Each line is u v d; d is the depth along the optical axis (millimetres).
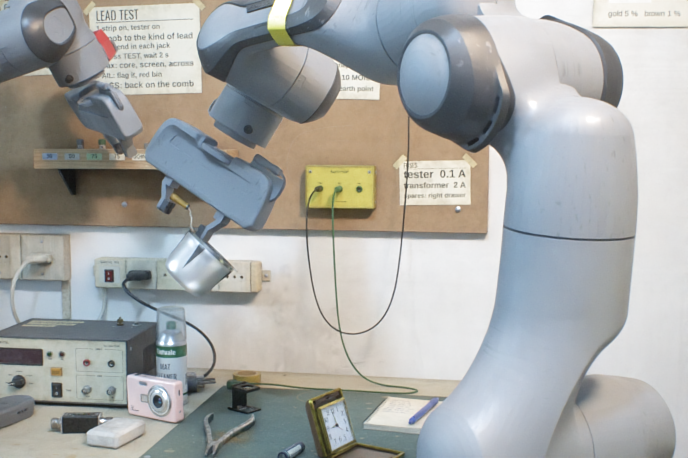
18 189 1725
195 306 1707
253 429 1337
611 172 737
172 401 1362
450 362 1634
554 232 744
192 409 1446
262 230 1670
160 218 1682
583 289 746
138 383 1398
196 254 1201
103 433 1257
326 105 1150
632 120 1538
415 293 1633
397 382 1615
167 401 1364
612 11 1522
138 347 1480
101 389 1446
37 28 1319
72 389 1453
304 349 1679
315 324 1670
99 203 1700
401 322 1642
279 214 1642
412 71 782
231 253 1684
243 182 1224
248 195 1216
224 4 1114
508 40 775
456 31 761
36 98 1700
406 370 1650
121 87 1668
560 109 750
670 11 1507
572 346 752
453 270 1617
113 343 1435
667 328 1563
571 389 752
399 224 1607
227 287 1657
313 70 1126
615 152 738
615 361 1584
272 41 1025
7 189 1729
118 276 1691
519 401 752
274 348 1689
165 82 1653
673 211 1542
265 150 1635
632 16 1518
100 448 1259
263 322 1687
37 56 1330
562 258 745
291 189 1634
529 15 1550
